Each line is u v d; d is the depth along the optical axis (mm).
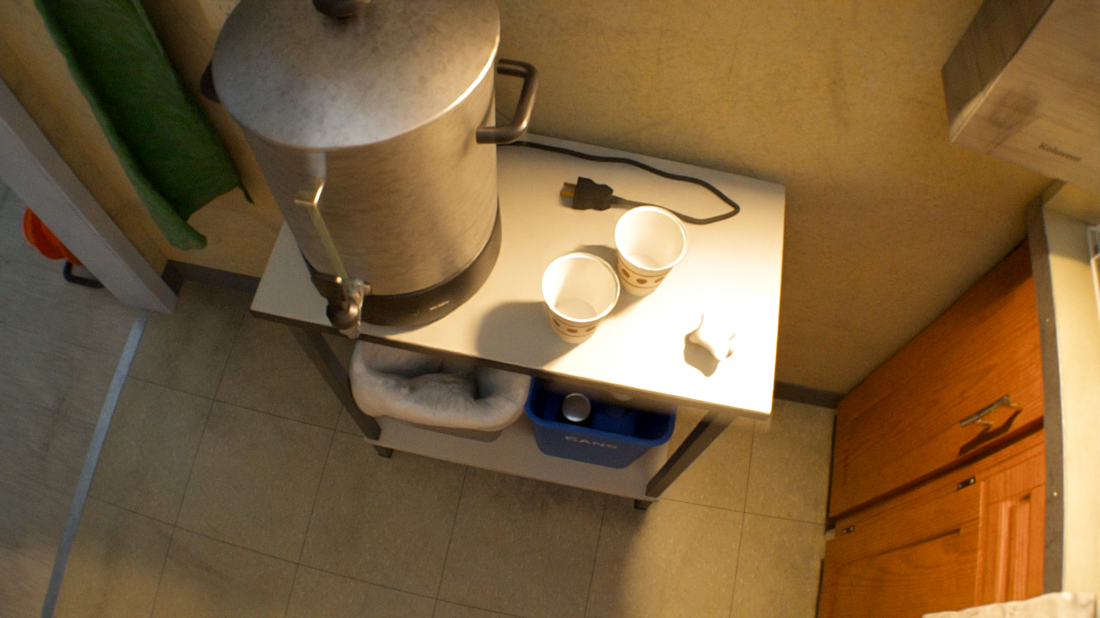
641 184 944
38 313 1666
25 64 995
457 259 758
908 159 868
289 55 532
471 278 815
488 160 688
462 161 627
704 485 1596
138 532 1474
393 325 827
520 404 1173
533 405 1261
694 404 842
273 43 538
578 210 923
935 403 1111
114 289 1606
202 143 1084
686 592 1501
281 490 1540
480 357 841
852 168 912
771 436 1648
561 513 1557
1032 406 826
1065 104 581
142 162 1050
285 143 523
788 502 1588
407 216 639
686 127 914
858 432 1419
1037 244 843
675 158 976
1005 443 903
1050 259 810
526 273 884
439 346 842
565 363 841
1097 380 747
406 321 821
